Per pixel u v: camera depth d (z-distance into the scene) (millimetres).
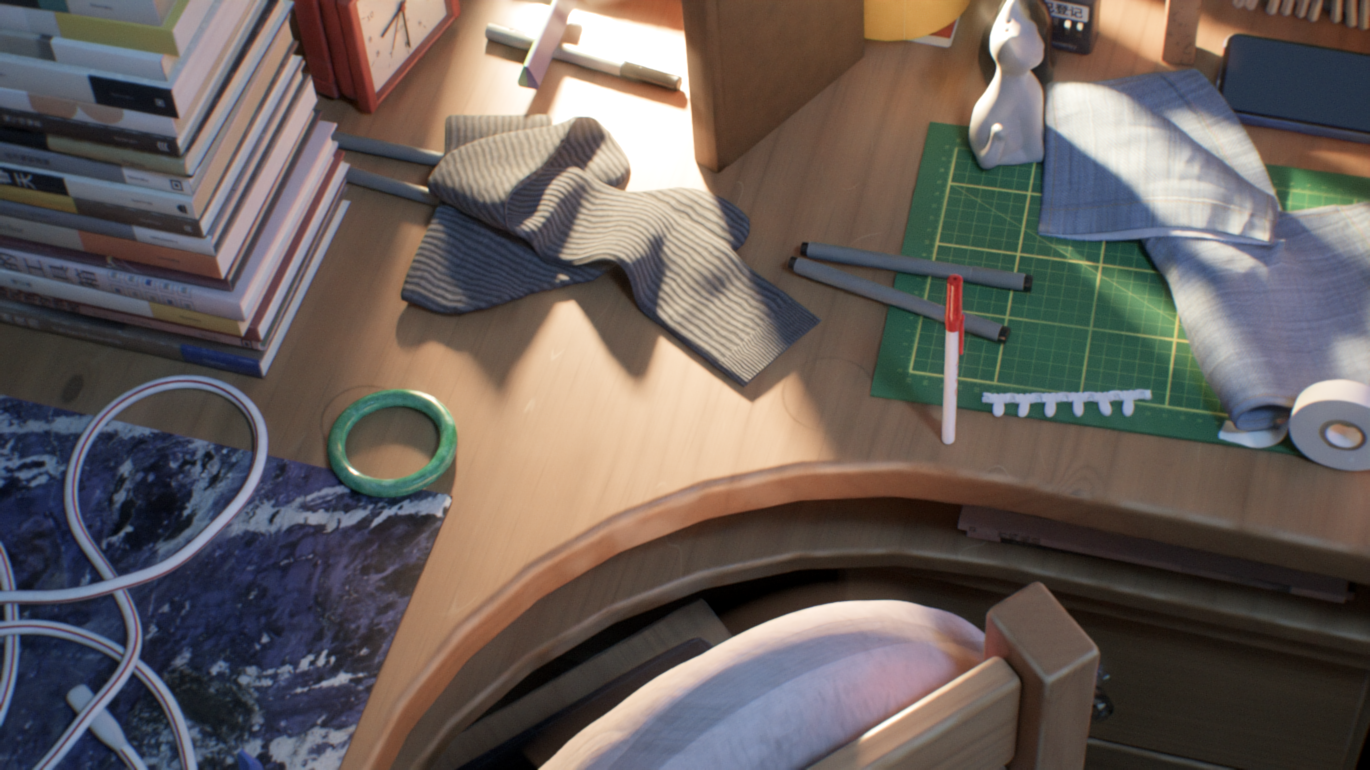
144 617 1402
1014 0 1501
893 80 1626
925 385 1469
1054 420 1450
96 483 1461
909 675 1247
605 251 1517
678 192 1568
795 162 1587
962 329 1365
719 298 1516
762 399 1474
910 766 1197
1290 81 1593
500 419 1475
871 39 1650
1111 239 1518
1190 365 1467
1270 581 1510
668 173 1587
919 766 1203
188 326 1484
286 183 1483
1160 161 1525
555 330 1514
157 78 1299
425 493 1444
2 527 1446
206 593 1410
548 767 1271
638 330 1511
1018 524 1547
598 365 1496
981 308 1502
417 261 1532
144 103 1311
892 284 1521
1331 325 1475
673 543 1572
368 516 1436
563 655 2267
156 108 1311
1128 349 1477
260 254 1451
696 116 1555
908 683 1248
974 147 1567
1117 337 1483
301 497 1447
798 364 1488
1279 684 1617
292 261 1506
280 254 1473
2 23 1307
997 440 1446
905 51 1642
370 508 1440
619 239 1524
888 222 1552
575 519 1429
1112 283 1508
